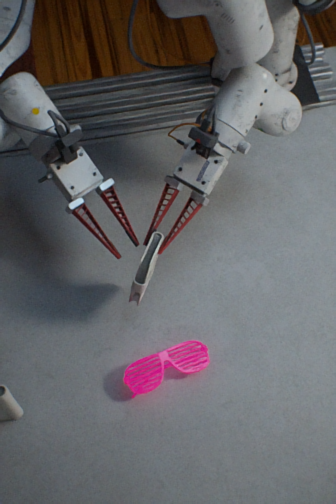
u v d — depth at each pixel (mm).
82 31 2616
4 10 1045
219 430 1063
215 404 1085
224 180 1316
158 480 1029
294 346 1130
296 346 1130
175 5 943
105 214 1287
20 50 1075
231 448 1048
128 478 1032
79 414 1086
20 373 1127
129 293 1195
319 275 1198
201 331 1151
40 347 1149
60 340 1154
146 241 1094
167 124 1364
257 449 1046
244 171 1326
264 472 1029
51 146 1065
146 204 1295
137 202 1298
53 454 1056
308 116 1391
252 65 1043
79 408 1091
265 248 1232
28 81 1077
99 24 2632
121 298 1191
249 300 1178
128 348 1141
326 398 1083
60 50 2568
